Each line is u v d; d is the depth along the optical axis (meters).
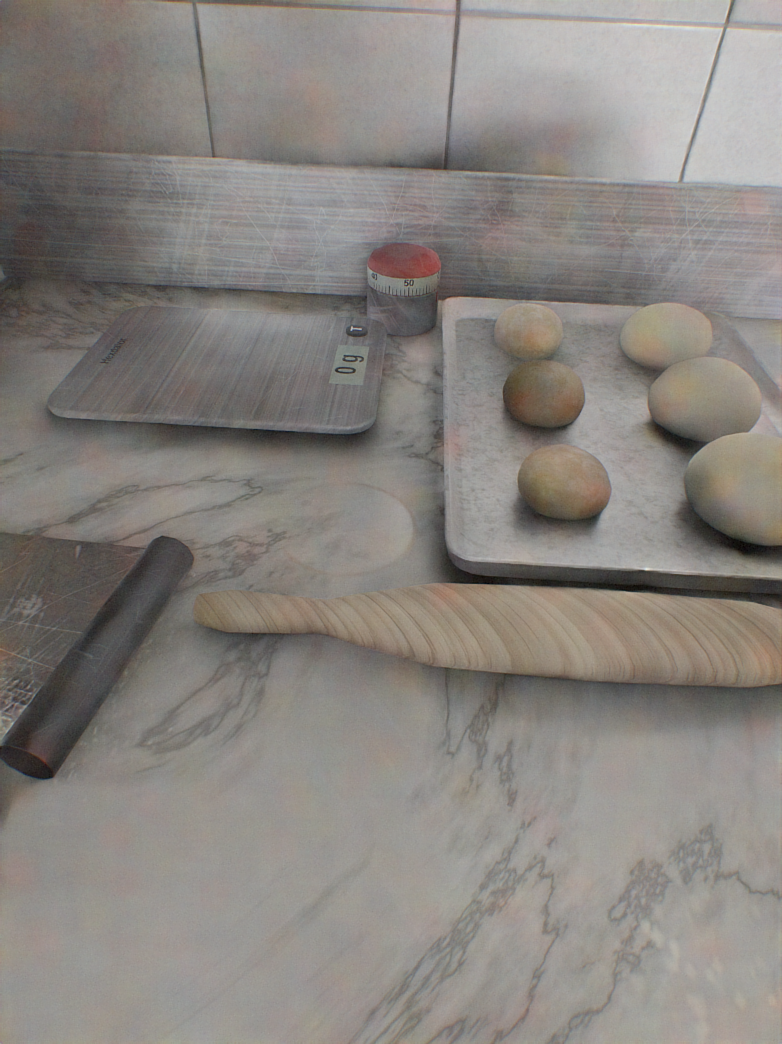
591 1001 0.210
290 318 0.543
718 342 0.567
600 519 0.384
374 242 0.593
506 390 0.453
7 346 0.528
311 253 0.603
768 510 0.350
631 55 0.513
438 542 0.371
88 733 0.275
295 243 0.598
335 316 0.549
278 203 0.576
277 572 0.349
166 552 0.324
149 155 0.564
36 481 0.399
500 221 0.576
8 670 0.285
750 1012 0.209
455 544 0.359
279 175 0.561
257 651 0.309
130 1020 0.202
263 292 0.627
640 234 0.576
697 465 0.380
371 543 0.368
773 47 0.505
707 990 0.213
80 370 0.467
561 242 0.584
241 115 0.554
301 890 0.232
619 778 0.268
